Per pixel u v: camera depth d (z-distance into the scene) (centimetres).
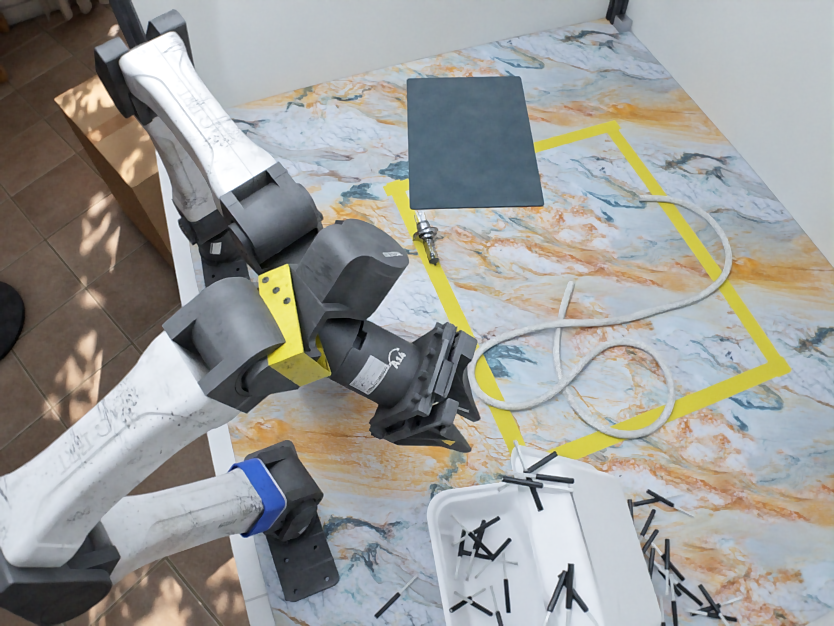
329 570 73.3
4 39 272.7
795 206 100.7
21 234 210.5
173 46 57.1
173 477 166.1
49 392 179.1
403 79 120.3
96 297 196.4
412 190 104.9
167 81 56.0
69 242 208.2
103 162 166.9
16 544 37.5
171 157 72.8
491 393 86.2
